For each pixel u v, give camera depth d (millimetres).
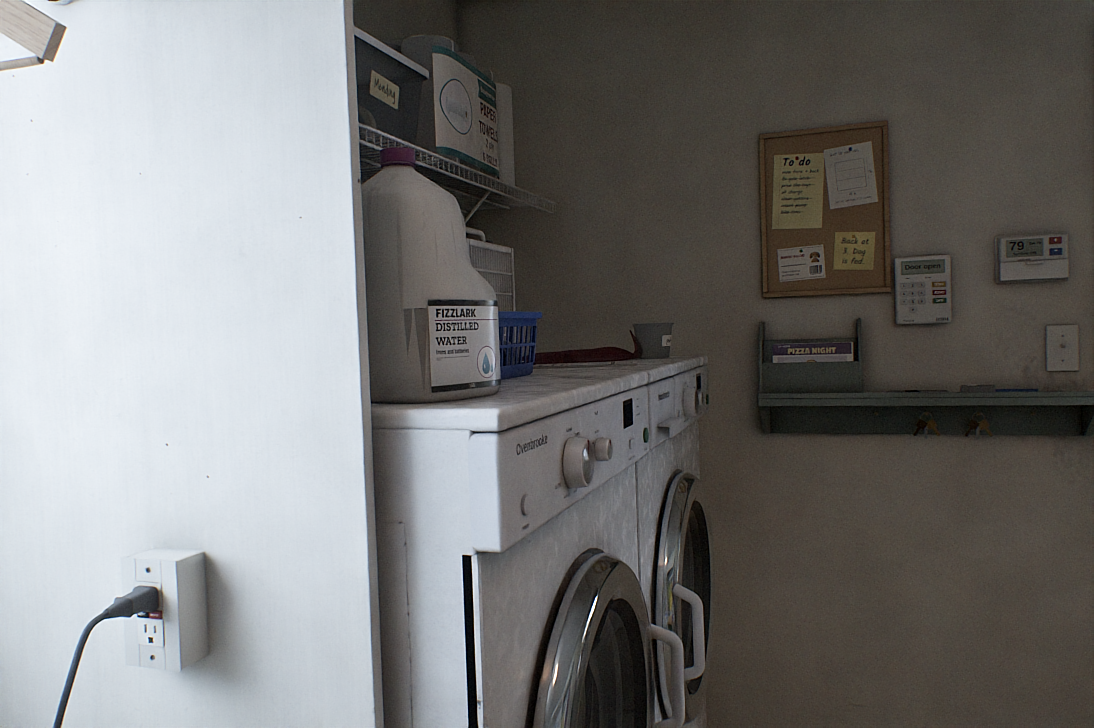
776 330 2355
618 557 1280
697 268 2419
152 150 935
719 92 2376
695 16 2388
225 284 912
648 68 2438
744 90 2354
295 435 891
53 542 1010
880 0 2231
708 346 2419
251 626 921
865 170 2251
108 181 957
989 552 2206
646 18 2434
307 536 892
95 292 971
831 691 2352
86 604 997
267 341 898
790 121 2318
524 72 2562
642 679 1377
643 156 2455
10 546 1033
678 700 1396
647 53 2437
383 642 908
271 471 904
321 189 867
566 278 2549
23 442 1018
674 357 2073
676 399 1748
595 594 1113
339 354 869
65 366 991
